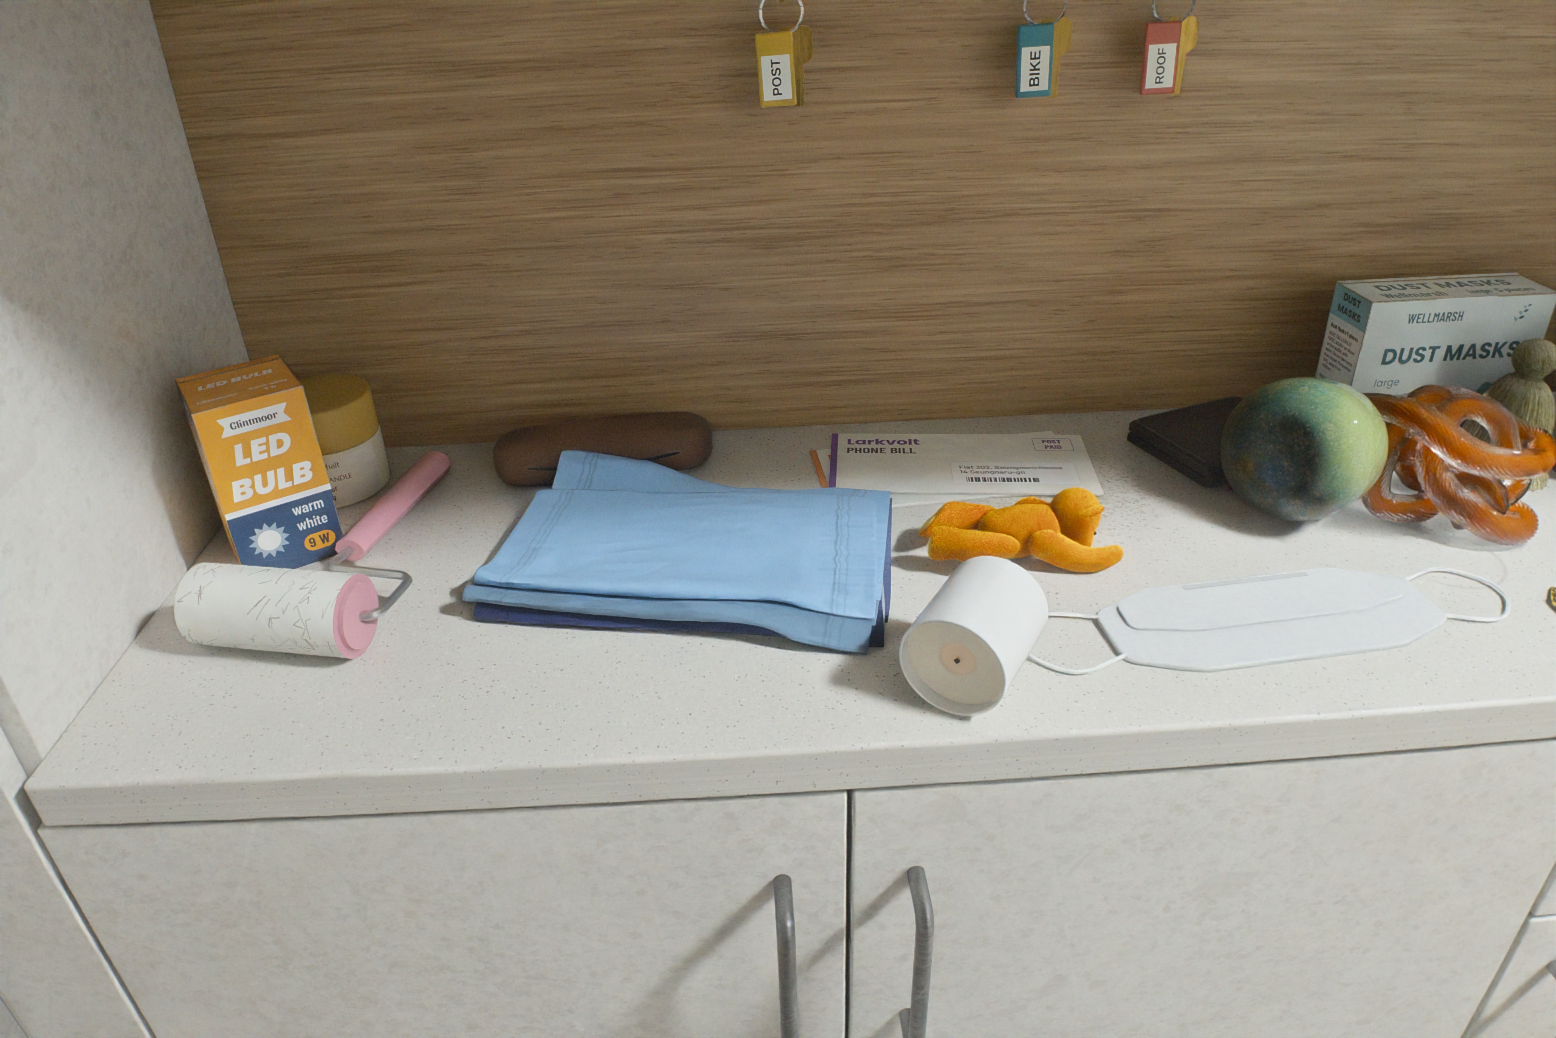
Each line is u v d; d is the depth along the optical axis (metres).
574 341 0.786
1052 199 0.748
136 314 0.631
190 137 0.697
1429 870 0.589
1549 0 0.689
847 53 0.692
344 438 0.719
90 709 0.555
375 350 0.782
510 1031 0.622
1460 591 0.607
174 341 0.675
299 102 0.690
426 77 0.687
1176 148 0.733
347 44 0.674
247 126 0.696
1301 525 0.677
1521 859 0.589
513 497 0.746
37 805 0.511
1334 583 0.608
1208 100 0.717
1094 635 0.584
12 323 0.517
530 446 0.733
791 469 0.768
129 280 0.625
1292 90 0.715
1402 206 0.760
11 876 0.539
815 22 0.681
